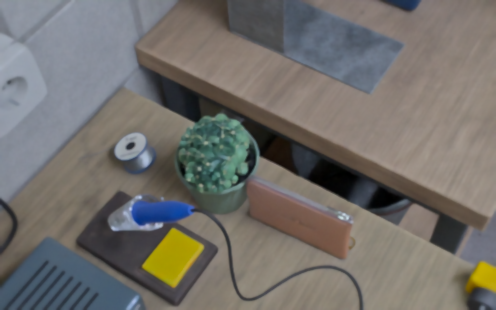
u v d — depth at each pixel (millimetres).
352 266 830
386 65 947
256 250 846
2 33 758
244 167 816
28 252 854
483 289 771
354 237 853
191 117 1120
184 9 1029
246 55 970
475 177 840
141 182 910
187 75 964
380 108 907
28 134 871
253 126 1557
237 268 833
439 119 894
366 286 814
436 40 976
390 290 810
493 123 887
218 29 1002
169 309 805
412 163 855
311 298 808
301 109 910
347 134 884
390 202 1540
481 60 951
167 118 972
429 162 855
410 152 864
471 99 911
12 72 725
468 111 900
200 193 812
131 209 761
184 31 1002
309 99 920
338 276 823
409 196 908
